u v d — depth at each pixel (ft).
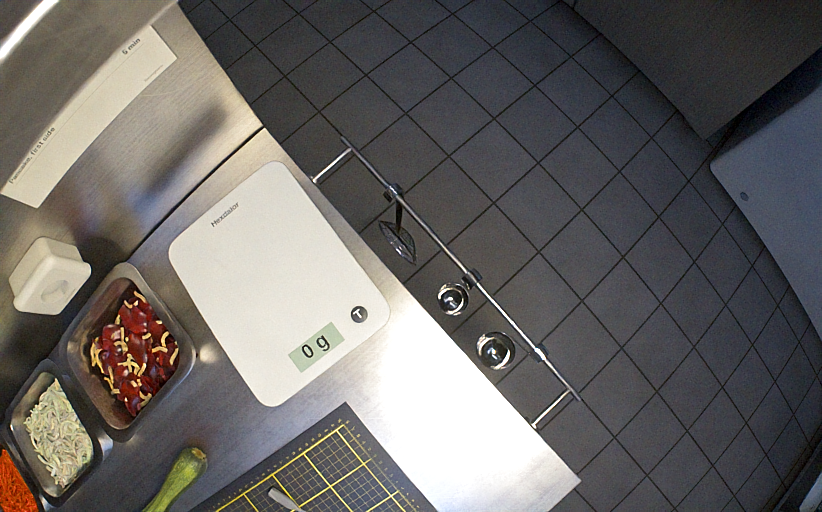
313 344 1.632
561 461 1.659
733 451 4.222
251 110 1.737
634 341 4.469
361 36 5.053
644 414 4.347
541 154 4.786
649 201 4.688
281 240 1.692
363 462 1.669
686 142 4.789
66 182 1.200
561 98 4.884
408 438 1.690
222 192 1.850
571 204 4.698
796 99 2.987
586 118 4.844
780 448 4.181
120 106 1.163
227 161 1.870
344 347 1.630
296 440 1.685
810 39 2.259
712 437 4.266
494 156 4.791
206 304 1.662
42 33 0.171
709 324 4.467
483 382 1.716
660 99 4.877
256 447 1.691
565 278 4.586
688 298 4.518
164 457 1.685
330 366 1.624
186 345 1.545
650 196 4.697
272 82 4.988
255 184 1.727
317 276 1.669
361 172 4.793
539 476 1.652
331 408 1.712
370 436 1.684
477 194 4.732
